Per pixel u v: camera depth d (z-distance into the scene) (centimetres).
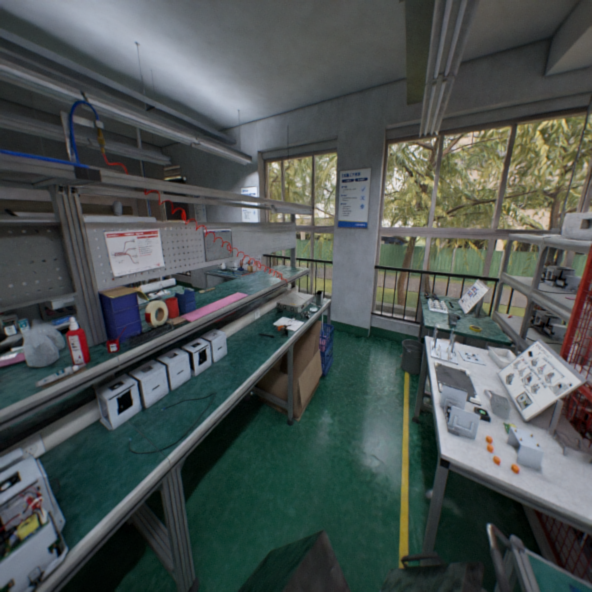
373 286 381.2
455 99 270.9
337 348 353.0
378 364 314.3
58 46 243.5
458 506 157.7
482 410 124.0
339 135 347.1
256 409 237.3
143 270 133.8
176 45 240.6
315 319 253.8
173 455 100.7
